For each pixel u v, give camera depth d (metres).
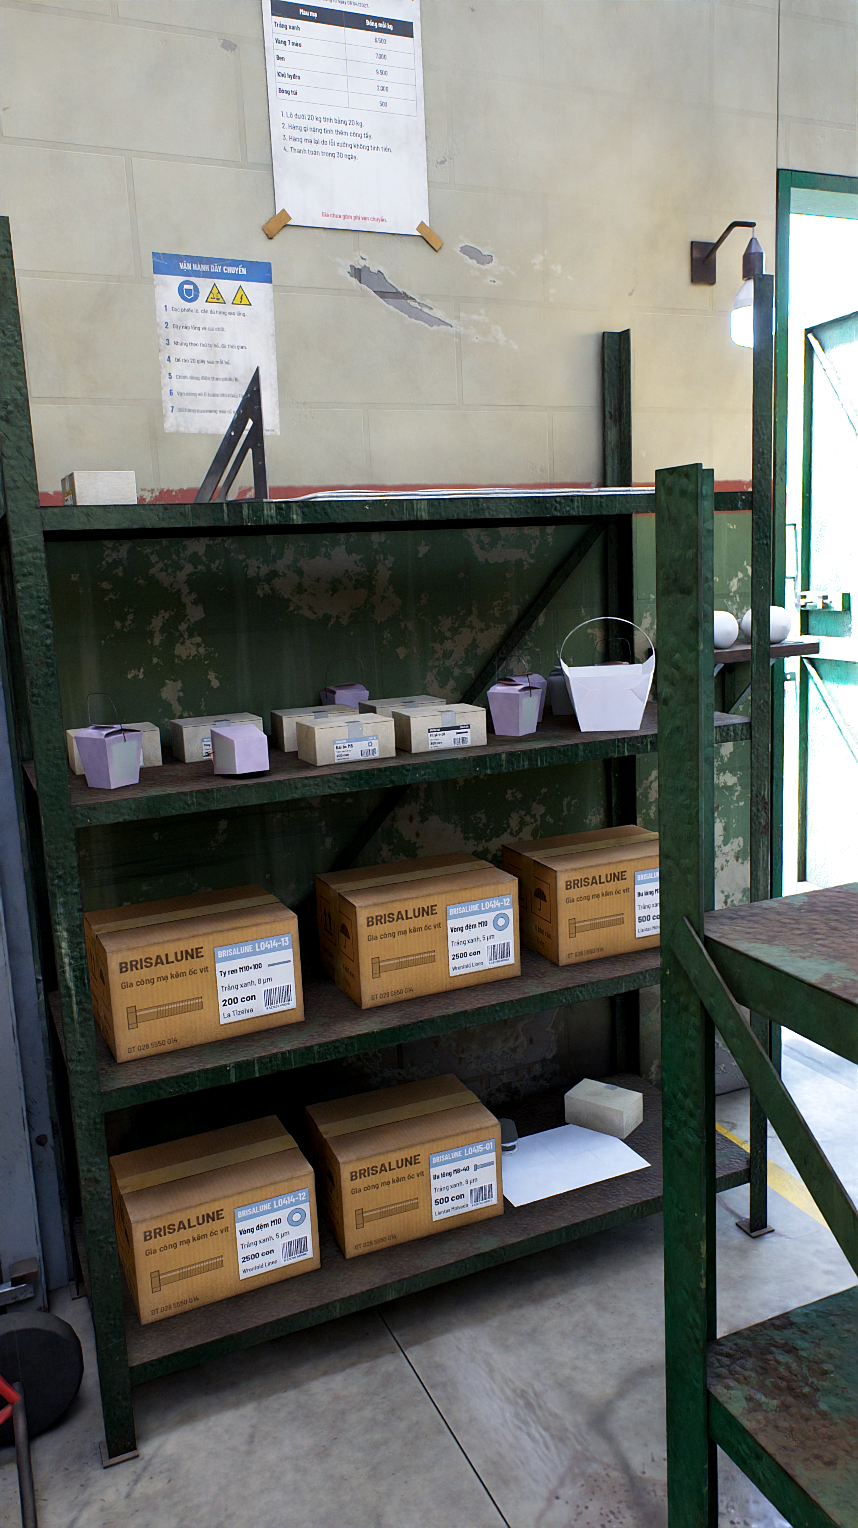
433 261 2.102
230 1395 1.786
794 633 3.830
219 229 1.937
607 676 1.902
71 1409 1.774
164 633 1.994
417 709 1.864
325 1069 2.245
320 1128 1.974
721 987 0.630
